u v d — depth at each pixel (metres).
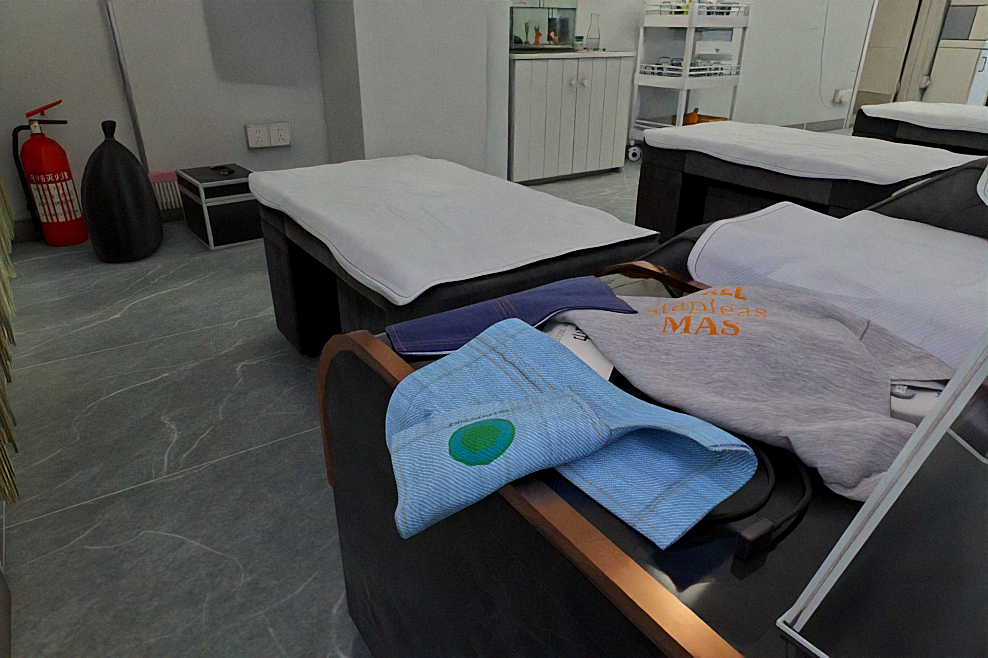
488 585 0.452
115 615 0.868
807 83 4.517
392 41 2.387
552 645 0.393
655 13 3.534
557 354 0.476
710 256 0.681
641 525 0.357
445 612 0.538
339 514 0.763
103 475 1.133
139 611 0.874
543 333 0.502
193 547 0.980
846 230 0.683
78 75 2.219
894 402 0.450
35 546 0.979
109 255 2.075
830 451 0.384
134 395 1.373
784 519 0.355
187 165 2.510
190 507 1.060
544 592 0.386
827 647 0.292
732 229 0.682
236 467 1.156
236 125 2.556
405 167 1.516
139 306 1.797
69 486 1.105
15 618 0.862
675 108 3.883
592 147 3.256
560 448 0.388
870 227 0.690
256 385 1.415
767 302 0.529
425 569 0.554
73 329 1.661
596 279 0.707
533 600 0.400
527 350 0.485
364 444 0.615
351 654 0.817
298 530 1.015
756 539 0.335
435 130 2.615
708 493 0.363
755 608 0.311
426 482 0.384
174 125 2.436
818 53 4.464
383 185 1.337
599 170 3.410
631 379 0.490
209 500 1.076
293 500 1.078
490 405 0.441
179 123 2.443
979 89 5.226
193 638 0.837
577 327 0.542
